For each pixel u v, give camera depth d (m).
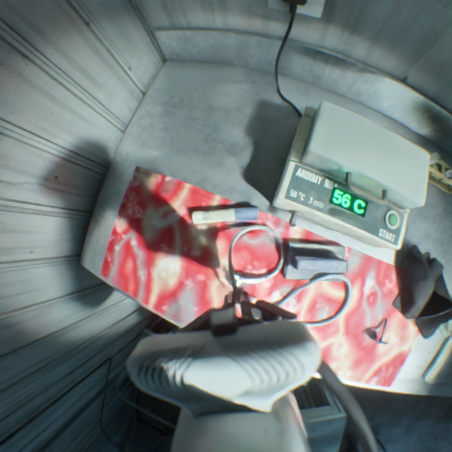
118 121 0.365
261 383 0.060
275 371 0.057
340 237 0.297
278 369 0.057
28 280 0.262
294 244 0.291
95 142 0.335
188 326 0.177
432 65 0.150
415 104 0.223
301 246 0.289
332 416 0.351
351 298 0.284
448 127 0.211
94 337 0.522
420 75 0.178
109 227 0.366
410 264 0.243
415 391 0.232
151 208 0.352
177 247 0.338
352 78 0.257
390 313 0.267
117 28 0.236
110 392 0.723
